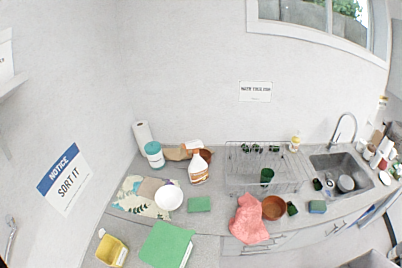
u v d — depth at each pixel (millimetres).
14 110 168
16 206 118
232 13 621
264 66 757
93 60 548
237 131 995
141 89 885
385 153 622
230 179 797
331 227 663
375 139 843
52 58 305
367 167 677
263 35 666
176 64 792
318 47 643
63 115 410
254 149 903
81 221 426
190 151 929
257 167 858
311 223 501
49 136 337
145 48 745
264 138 1008
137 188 744
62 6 247
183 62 784
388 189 445
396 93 506
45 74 290
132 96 914
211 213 626
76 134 487
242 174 822
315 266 754
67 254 260
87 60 507
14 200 118
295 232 631
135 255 425
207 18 646
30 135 245
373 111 770
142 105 946
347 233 905
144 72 824
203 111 937
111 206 624
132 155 963
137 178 807
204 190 742
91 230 468
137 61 788
